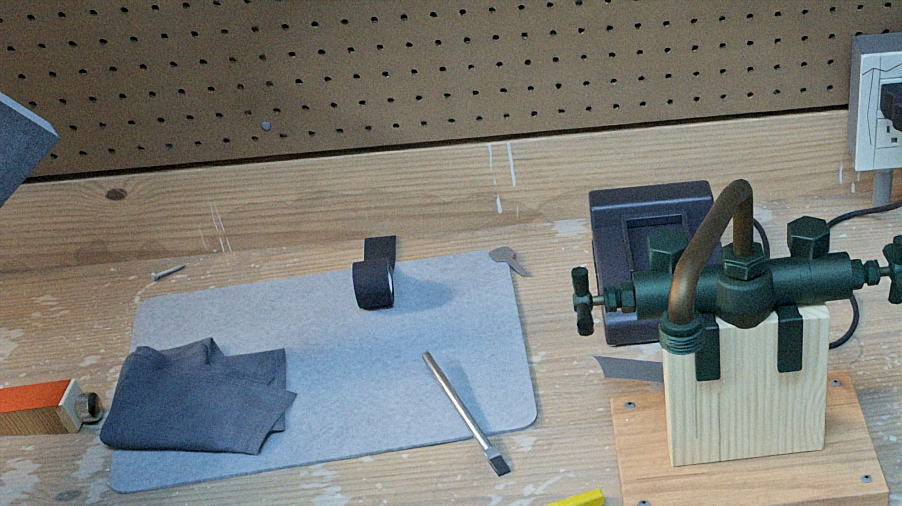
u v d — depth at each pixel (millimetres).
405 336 1183
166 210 1257
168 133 1202
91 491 1052
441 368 1149
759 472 1023
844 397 1086
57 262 1277
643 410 1079
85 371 1163
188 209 1259
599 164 1288
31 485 1059
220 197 1255
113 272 1273
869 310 1203
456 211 1300
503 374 1141
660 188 1244
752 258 918
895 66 1190
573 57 1207
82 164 1210
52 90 1161
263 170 1243
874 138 1237
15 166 1026
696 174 1310
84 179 1226
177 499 1043
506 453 1074
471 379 1137
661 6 1187
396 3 1152
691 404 989
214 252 1293
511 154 1268
